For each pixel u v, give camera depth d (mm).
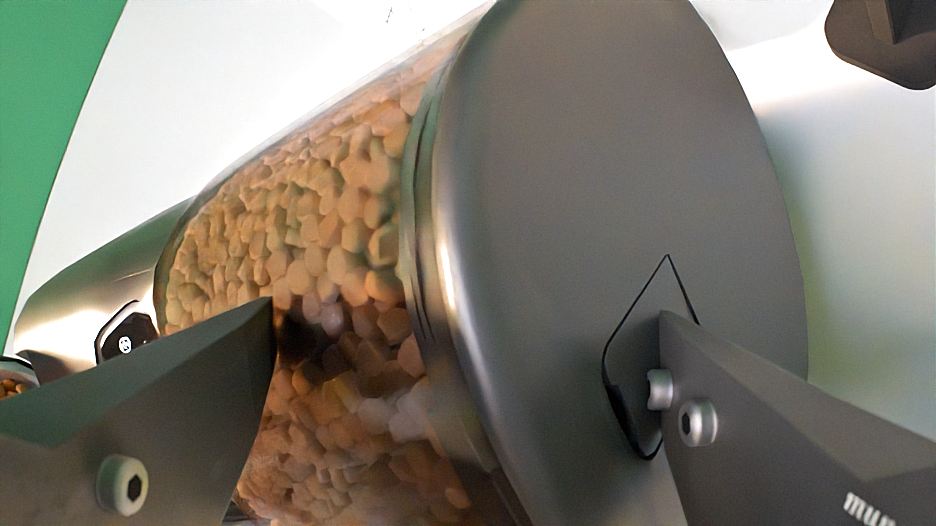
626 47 124
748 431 79
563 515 86
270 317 112
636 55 126
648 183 118
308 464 123
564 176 99
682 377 98
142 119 532
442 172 85
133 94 553
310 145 130
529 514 86
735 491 81
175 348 87
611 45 119
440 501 104
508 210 88
